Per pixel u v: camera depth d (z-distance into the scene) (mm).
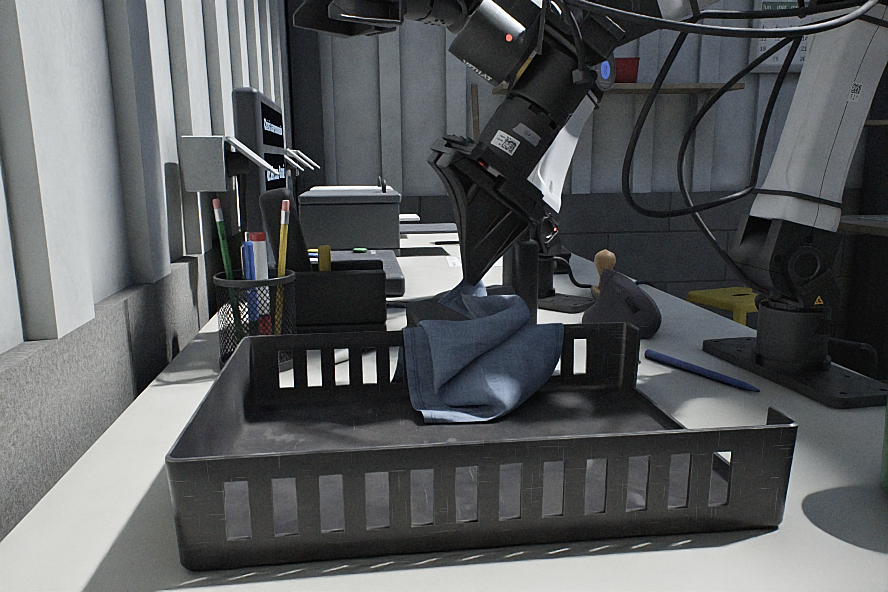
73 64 636
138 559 379
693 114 2750
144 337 739
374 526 401
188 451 388
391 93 2599
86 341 585
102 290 684
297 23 740
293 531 397
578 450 375
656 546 386
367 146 2645
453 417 555
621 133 2756
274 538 365
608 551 381
